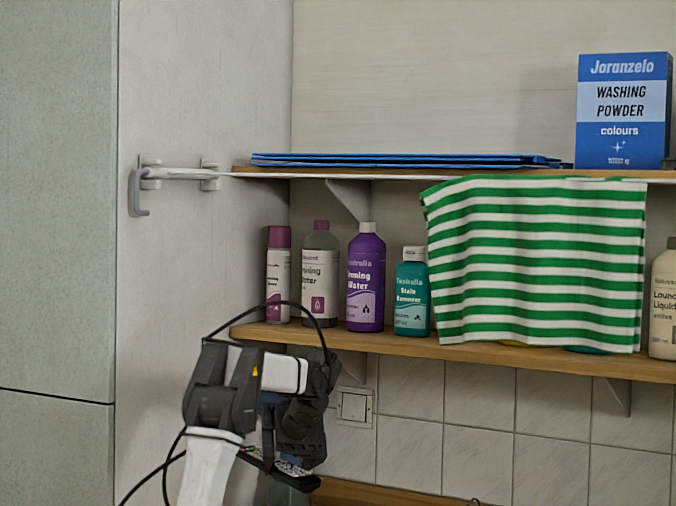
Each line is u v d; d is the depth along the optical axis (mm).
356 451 2213
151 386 1879
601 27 1933
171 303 1918
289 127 2251
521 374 2031
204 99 1977
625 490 1944
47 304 1839
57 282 1825
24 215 1856
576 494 1989
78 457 1819
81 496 1819
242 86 2086
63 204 1811
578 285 1494
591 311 1482
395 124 2142
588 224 1482
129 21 1779
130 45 1784
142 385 1856
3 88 1868
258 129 2145
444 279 1593
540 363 1777
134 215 1815
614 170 1704
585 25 1947
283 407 1832
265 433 1819
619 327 1455
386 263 2165
